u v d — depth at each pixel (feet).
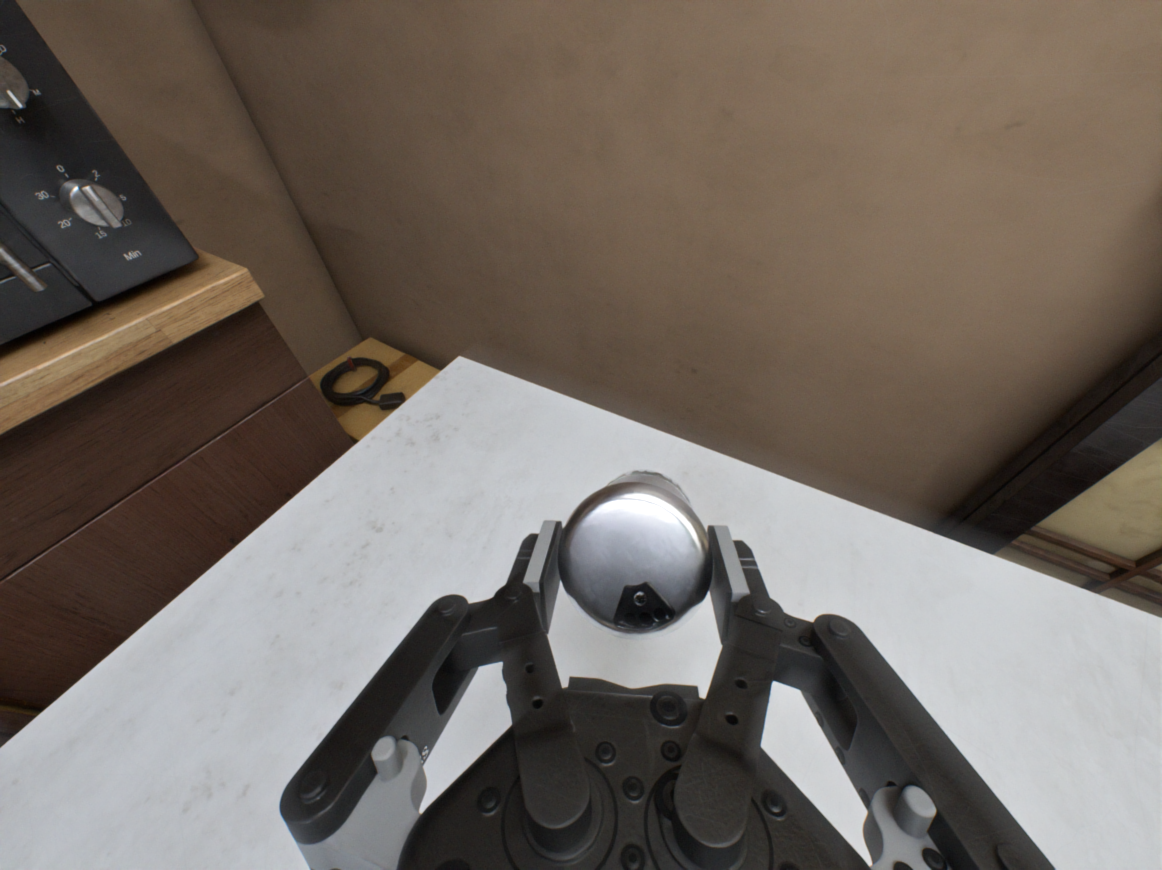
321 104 2.333
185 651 1.186
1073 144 1.078
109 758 1.032
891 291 1.494
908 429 1.785
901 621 1.157
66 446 1.572
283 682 1.124
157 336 1.598
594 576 0.498
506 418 1.719
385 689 0.344
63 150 1.342
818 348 1.762
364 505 1.476
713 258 1.748
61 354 1.416
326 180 2.737
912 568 1.251
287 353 2.115
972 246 1.304
